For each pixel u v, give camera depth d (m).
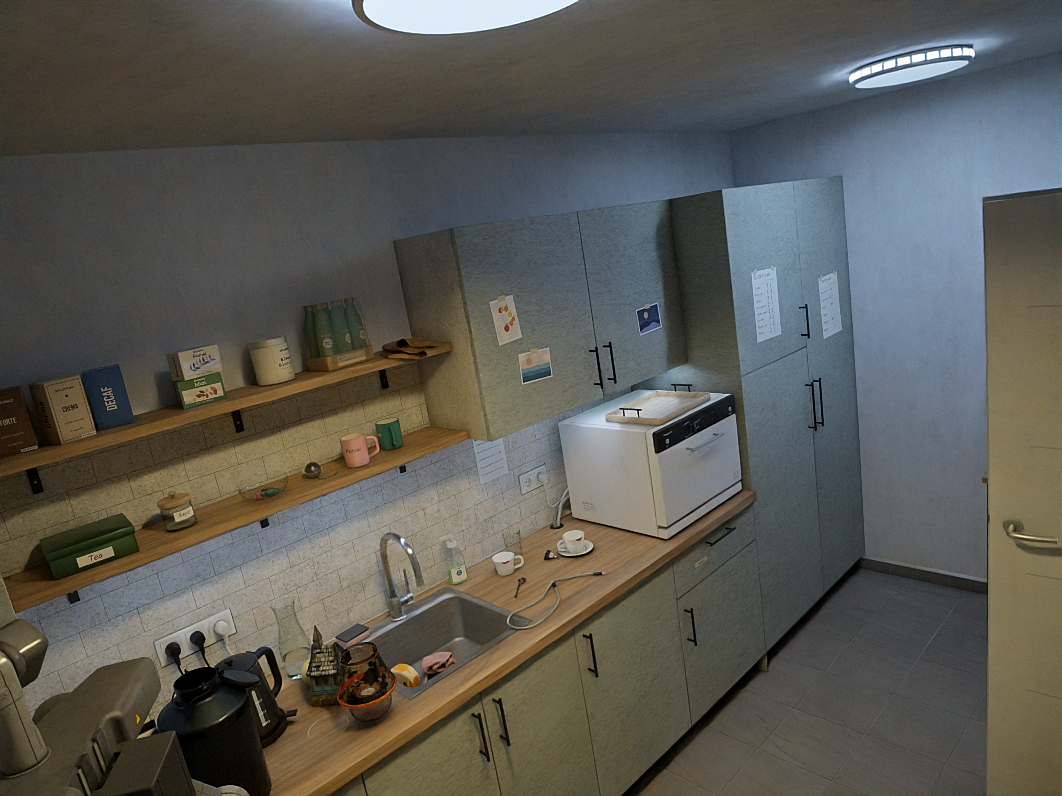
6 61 1.087
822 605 3.671
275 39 1.227
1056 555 1.974
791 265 3.158
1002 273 1.889
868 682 3.027
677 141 3.525
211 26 1.112
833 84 2.759
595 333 2.659
